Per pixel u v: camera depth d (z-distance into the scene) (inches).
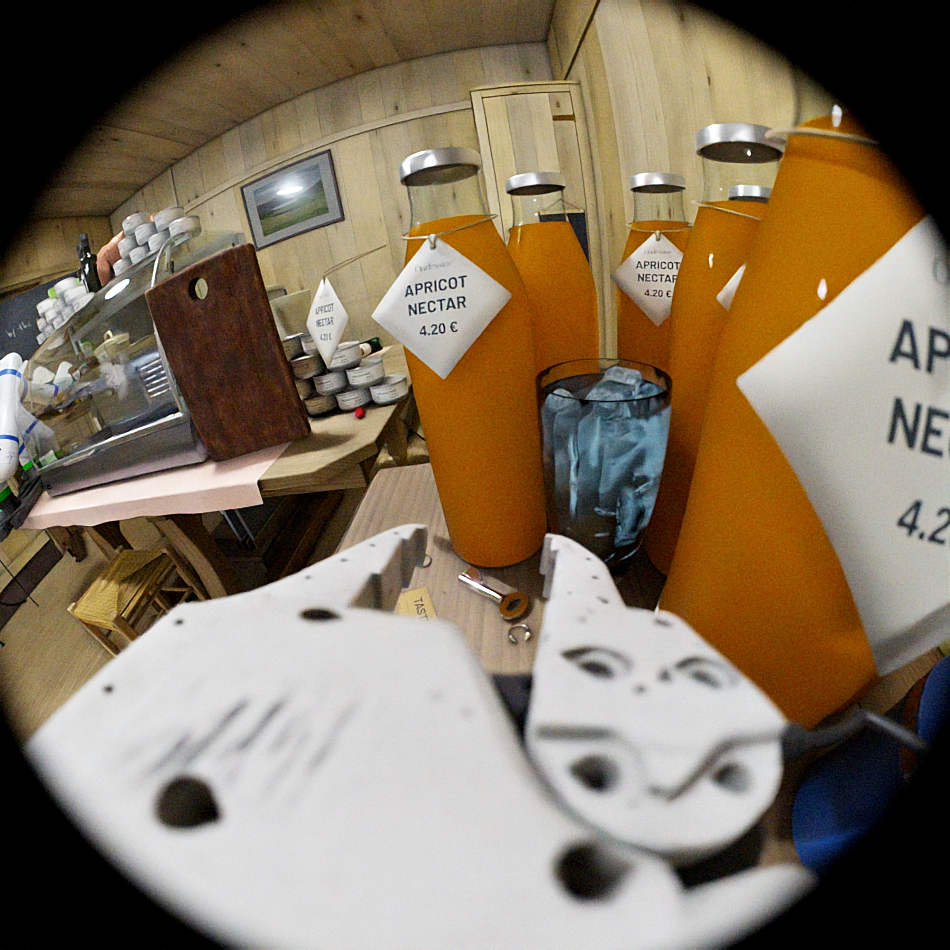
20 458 39.53
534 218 67.44
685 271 5.89
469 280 6.39
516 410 8.37
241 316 21.28
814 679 2.16
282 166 76.86
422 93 65.94
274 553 53.62
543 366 10.95
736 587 2.66
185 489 23.75
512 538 10.31
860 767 2.56
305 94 63.26
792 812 3.67
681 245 8.68
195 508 23.90
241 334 21.95
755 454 2.22
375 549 3.01
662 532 9.08
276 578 49.09
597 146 52.77
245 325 21.69
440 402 8.19
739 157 4.70
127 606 27.18
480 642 8.99
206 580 37.01
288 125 68.94
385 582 2.73
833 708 2.37
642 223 9.00
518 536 10.36
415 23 43.31
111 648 30.58
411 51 55.03
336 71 56.84
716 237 4.95
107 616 25.61
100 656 40.18
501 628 9.26
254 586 53.55
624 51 27.64
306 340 27.06
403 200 85.56
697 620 3.31
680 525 8.33
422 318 6.88
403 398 30.87
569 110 51.89
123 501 24.81
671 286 8.99
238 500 23.27
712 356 5.90
